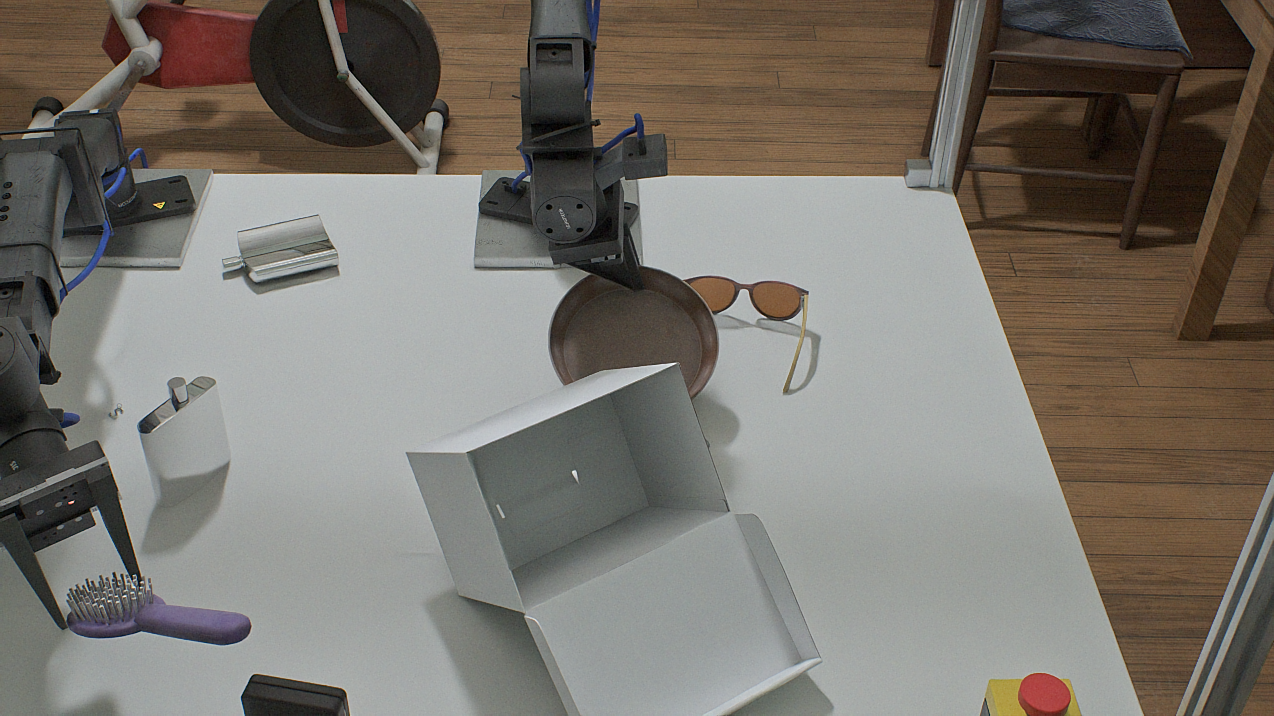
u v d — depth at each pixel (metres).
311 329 1.643
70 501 1.173
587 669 1.207
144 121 3.550
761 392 1.576
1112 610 2.398
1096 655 1.303
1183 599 2.420
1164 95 2.973
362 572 1.360
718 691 1.244
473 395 1.561
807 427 1.533
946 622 1.329
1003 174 3.450
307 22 3.136
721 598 1.267
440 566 1.369
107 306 1.668
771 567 1.272
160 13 3.157
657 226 1.821
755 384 1.586
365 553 1.379
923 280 1.744
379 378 1.579
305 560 1.370
